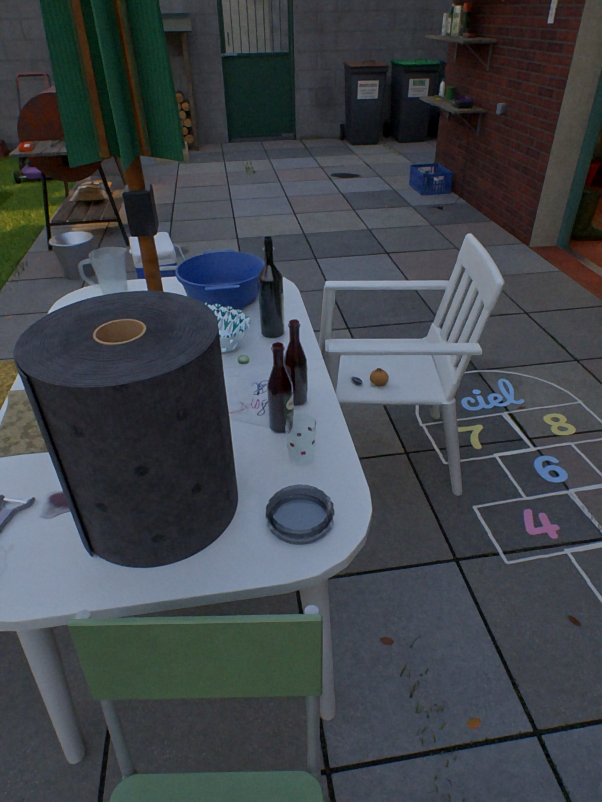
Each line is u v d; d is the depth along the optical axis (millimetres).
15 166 6659
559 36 3597
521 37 4025
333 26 6998
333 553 1008
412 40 7221
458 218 4787
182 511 938
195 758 1379
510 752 1378
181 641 788
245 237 4482
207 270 1958
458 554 1875
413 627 1660
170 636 783
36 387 793
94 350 840
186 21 6524
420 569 1830
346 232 4537
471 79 4850
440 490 2122
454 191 5433
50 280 3833
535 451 2297
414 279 3747
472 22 4727
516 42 4096
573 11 3437
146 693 849
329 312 2196
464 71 4965
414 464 2244
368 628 1660
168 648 796
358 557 1872
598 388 2663
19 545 1035
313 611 790
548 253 4104
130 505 894
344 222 4748
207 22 6774
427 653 1593
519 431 2401
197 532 986
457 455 2001
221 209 5111
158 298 986
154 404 801
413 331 3152
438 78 7529
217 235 4530
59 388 767
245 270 1955
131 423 803
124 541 947
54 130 3824
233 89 7282
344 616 1693
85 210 4387
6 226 4807
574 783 1321
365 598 1744
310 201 5268
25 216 5032
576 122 3726
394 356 2130
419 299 3491
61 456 870
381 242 4336
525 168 4150
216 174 6175
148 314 935
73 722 1307
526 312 3329
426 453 2298
